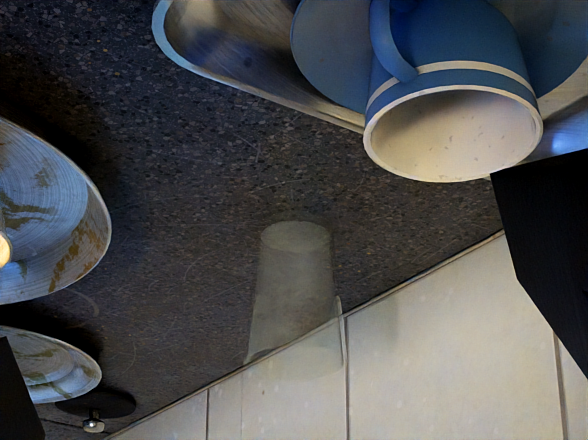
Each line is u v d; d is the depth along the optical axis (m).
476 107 0.479
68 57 0.515
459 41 0.421
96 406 0.974
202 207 0.651
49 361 0.888
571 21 0.459
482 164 0.469
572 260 0.080
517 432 0.624
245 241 0.692
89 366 0.868
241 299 0.775
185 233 0.682
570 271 0.081
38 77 0.530
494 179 0.094
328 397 0.792
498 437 0.636
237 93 0.543
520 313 0.648
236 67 0.494
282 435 0.830
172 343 0.853
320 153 0.595
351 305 0.784
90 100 0.549
